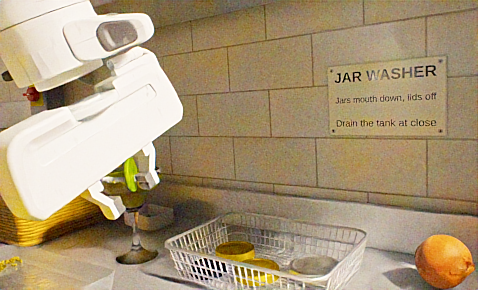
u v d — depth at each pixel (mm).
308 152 803
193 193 976
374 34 699
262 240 808
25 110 1425
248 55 855
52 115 330
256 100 858
